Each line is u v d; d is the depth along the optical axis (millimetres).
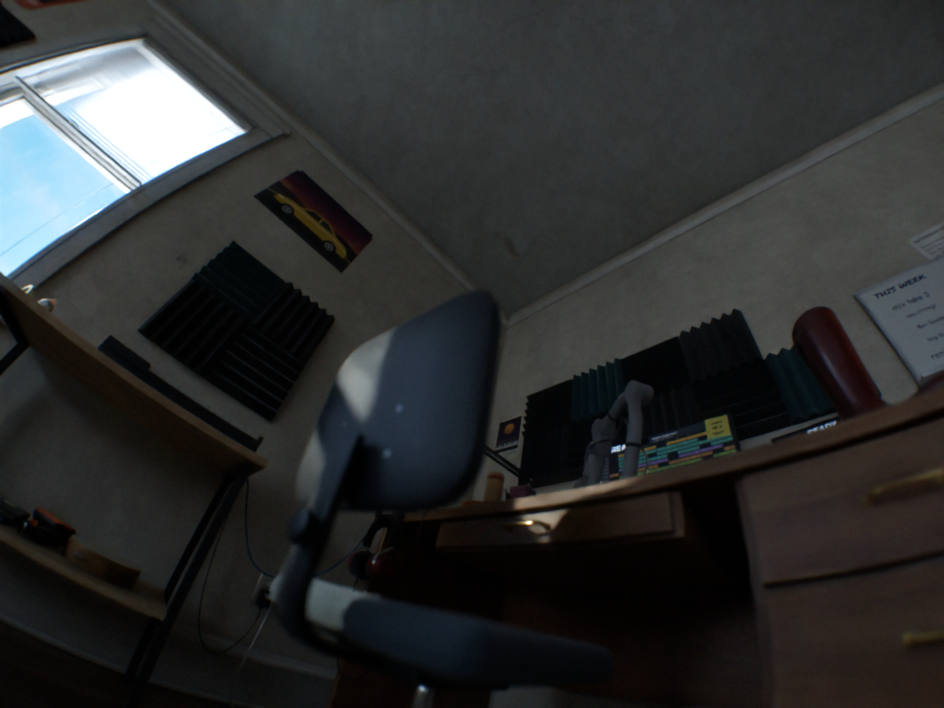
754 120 1476
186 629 820
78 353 641
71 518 713
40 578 590
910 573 235
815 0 956
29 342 709
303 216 1756
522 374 2309
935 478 258
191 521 968
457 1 1395
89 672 542
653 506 537
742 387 1159
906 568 249
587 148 1856
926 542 237
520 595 1269
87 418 832
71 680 464
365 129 2003
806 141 1449
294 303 1533
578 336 2120
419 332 583
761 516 405
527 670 311
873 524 293
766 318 1245
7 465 622
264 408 1262
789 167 1544
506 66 1609
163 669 721
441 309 586
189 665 776
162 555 865
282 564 1126
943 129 864
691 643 777
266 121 1739
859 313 944
